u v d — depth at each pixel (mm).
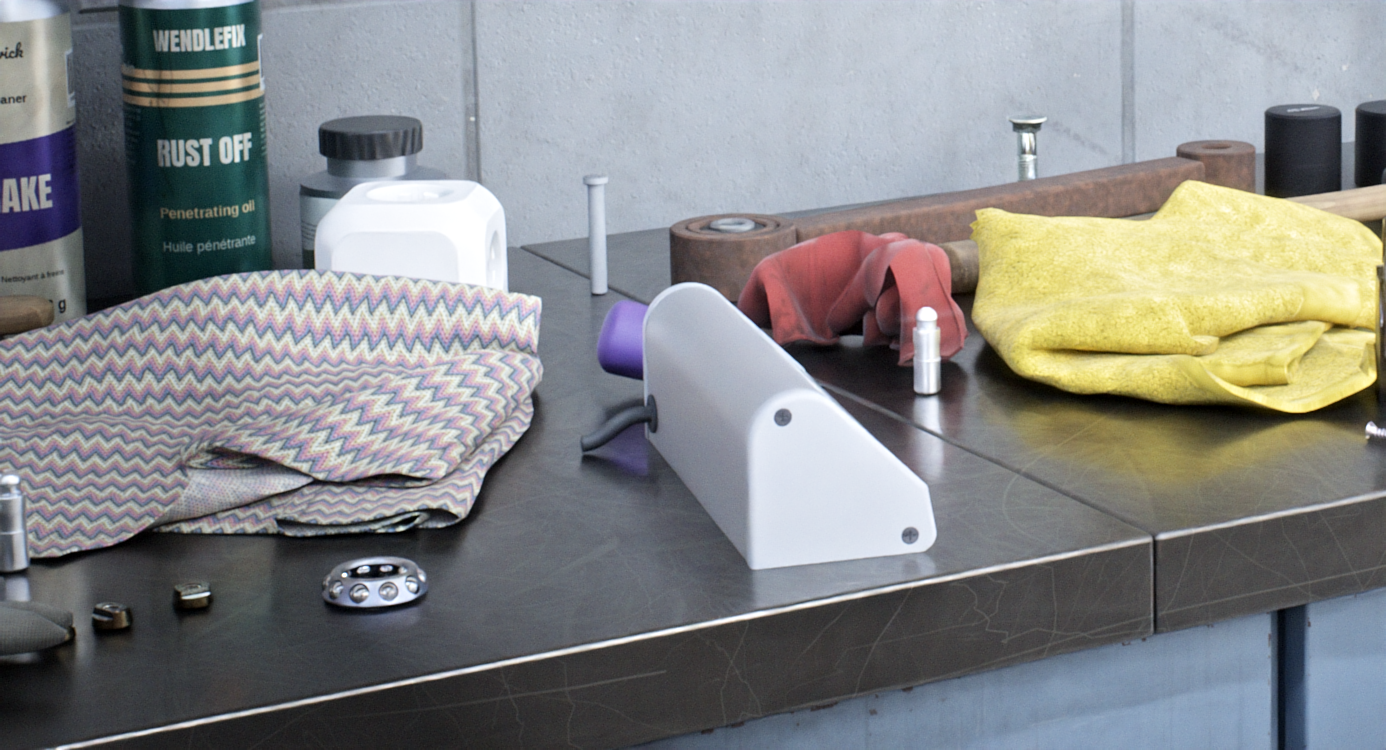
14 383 1434
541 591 1210
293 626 1174
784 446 1230
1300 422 1428
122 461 1349
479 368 1401
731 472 1259
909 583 1219
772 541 1234
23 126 1556
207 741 1087
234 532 1281
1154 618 1280
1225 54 2035
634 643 1163
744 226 1672
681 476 1349
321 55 1740
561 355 1553
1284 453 1381
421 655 1143
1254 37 2045
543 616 1183
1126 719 1306
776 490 1231
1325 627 1351
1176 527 1281
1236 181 1865
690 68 1850
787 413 1229
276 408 1418
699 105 1856
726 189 1871
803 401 1230
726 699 1185
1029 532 1276
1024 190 1784
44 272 1571
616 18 1823
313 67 1738
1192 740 1324
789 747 1229
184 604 1190
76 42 1673
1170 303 1473
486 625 1173
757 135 1877
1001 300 1561
